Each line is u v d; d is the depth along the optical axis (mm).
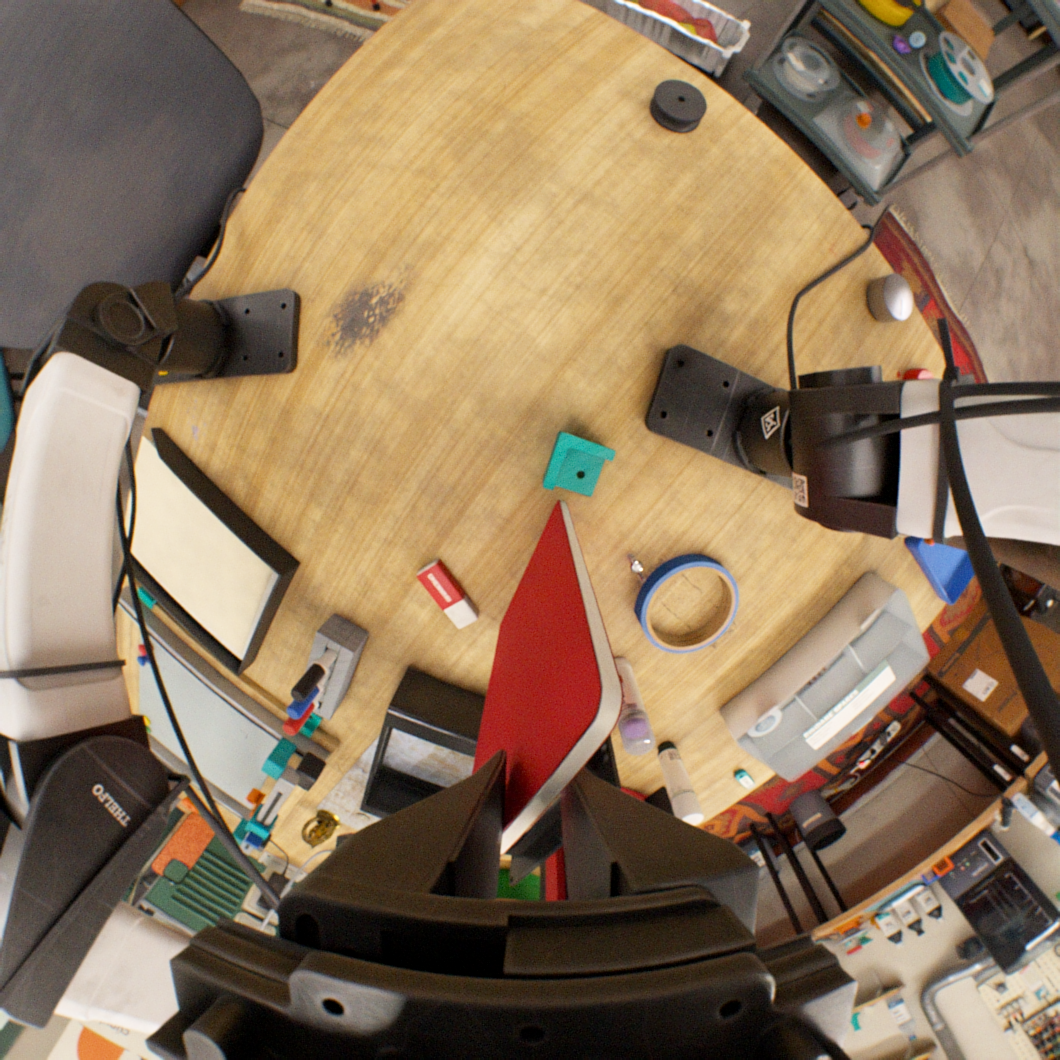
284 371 233
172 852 384
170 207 230
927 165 404
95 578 111
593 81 172
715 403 238
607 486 268
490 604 298
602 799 65
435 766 361
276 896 116
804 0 261
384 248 217
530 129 188
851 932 795
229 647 306
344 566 291
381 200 204
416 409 253
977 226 660
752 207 200
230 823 475
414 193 204
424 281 225
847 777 1495
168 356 175
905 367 228
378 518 278
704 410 239
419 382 247
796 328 227
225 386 245
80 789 66
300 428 256
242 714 315
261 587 282
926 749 1285
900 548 279
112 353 122
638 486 267
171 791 103
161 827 91
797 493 160
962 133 290
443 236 215
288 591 300
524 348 240
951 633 1196
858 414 116
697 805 264
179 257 292
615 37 155
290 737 329
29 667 69
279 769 287
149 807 91
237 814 401
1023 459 60
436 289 227
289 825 445
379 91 172
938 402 84
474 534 280
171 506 261
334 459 264
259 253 212
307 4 489
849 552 281
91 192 147
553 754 81
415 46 158
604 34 154
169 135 167
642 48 158
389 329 235
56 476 96
